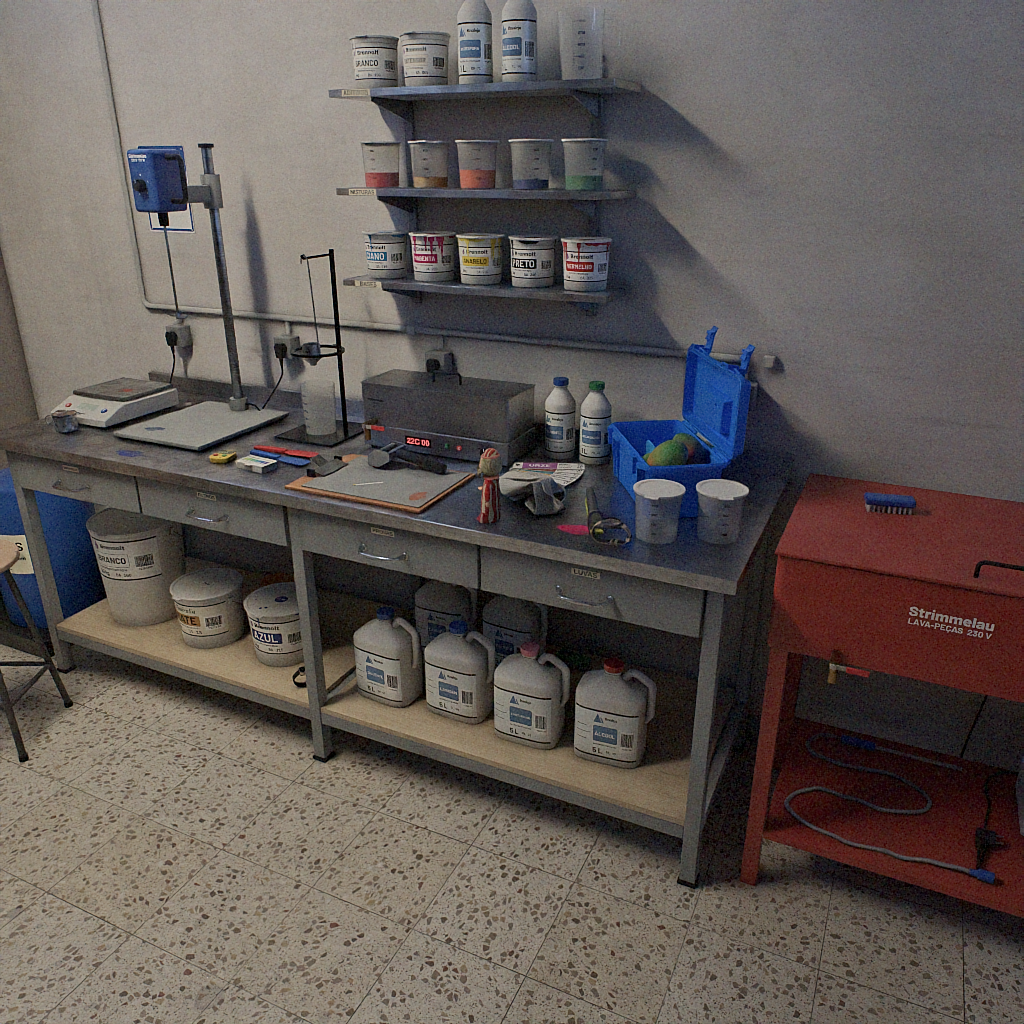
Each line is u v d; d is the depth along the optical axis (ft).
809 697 8.410
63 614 10.959
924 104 6.315
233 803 8.017
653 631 8.917
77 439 8.780
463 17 6.951
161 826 7.740
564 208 7.754
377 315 9.019
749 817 6.867
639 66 7.065
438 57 7.277
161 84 9.174
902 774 7.498
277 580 10.322
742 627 8.458
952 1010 6.049
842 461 7.477
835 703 8.313
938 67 6.200
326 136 8.539
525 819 7.817
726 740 7.933
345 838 7.601
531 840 7.575
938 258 6.623
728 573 5.907
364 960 6.438
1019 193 6.255
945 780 7.424
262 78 8.620
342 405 9.160
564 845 7.519
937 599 5.586
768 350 7.418
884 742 7.911
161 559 9.591
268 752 8.709
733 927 6.711
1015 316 6.537
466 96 7.483
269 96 8.658
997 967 6.370
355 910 6.869
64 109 9.876
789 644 6.152
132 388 9.636
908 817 7.007
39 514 10.413
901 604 5.700
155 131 9.426
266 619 8.715
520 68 6.943
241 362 10.063
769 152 6.872
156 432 8.780
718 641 6.169
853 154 6.624
